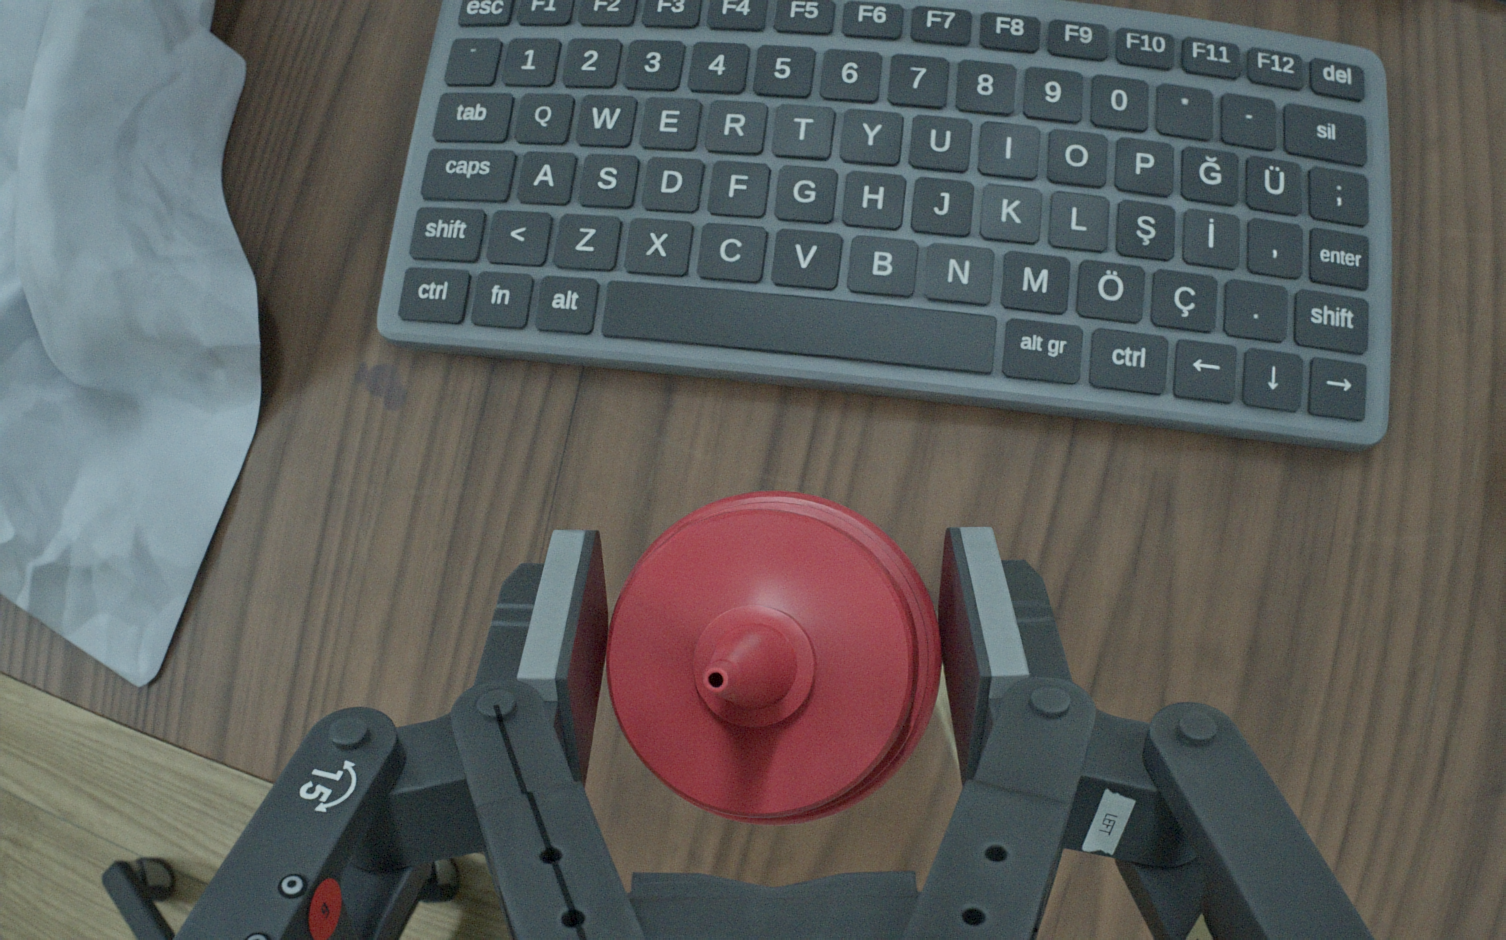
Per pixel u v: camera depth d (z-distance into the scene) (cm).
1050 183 33.2
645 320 34.4
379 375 37.4
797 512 19.0
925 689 18.4
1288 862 12.3
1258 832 12.8
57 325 34.1
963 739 16.8
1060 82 33.2
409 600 36.5
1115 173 32.7
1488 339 32.0
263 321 38.3
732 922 12.3
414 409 37.1
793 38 34.9
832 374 33.6
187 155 37.2
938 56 34.1
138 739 117.9
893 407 34.8
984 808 12.8
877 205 33.7
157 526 36.9
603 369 36.2
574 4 36.1
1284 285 31.8
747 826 34.2
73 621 36.8
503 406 36.6
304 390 37.8
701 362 34.3
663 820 34.5
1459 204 32.6
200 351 35.7
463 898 110.5
